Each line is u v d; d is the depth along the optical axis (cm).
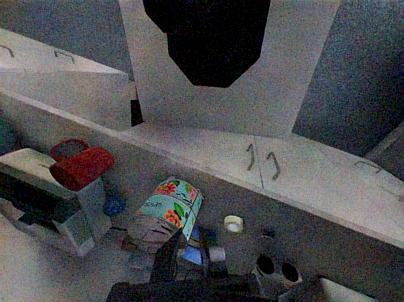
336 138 105.0
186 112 37.1
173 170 35.3
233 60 28.3
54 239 44.1
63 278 52.2
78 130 36.2
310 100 97.0
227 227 38.8
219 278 14.2
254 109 32.8
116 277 56.4
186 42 22.5
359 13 73.2
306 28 24.3
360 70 83.7
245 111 33.5
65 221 35.6
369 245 32.6
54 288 49.7
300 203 33.6
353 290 41.2
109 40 108.1
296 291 47.4
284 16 24.2
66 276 52.8
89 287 52.2
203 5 15.6
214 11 17.0
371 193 53.5
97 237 50.8
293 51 26.2
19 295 46.5
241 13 19.4
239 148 53.0
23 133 42.3
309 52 25.7
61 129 37.5
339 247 35.2
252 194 33.2
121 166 39.3
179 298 11.3
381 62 80.1
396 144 90.2
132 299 12.2
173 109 37.5
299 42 25.4
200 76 31.1
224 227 39.0
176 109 37.3
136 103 111.5
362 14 73.1
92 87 86.1
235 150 50.6
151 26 29.4
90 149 35.3
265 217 36.0
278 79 28.8
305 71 27.2
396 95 85.5
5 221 60.8
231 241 45.0
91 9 100.6
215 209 39.0
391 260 33.3
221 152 46.3
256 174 41.3
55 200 34.2
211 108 35.0
